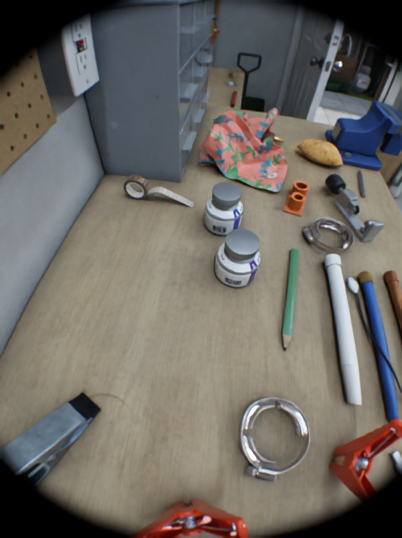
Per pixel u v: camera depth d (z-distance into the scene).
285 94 2.066
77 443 0.240
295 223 0.453
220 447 0.250
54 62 0.253
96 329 0.316
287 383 0.292
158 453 0.242
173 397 0.276
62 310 0.327
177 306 0.342
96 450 0.238
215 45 1.818
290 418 0.269
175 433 0.255
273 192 0.501
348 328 0.314
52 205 0.358
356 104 3.429
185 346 0.311
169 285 0.361
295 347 0.319
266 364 0.304
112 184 0.485
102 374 0.285
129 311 0.333
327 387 0.291
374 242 0.440
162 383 0.284
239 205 0.400
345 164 0.592
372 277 0.393
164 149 0.442
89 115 0.406
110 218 0.431
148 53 0.315
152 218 0.437
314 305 0.357
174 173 0.483
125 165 0.480
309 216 0.467
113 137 0.432
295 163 0.572
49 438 0.205
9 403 0.254
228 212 0.388
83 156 0.416
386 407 0.272
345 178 0.554
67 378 0.278
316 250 0.418
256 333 0.327
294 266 0.386
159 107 0.380
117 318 0.326
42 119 0.268
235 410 0.272
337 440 0.256
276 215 0.462
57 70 0.262
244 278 0.343
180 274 0.373
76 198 0.420
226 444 0.252
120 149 0.452
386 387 0.280
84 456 0.234
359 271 0.398
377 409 0.276
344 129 0.565
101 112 0.395
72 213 0.415
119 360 0.296
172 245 0.404
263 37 1.721
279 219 0.456
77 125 0.379
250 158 0.519
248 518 0.210
